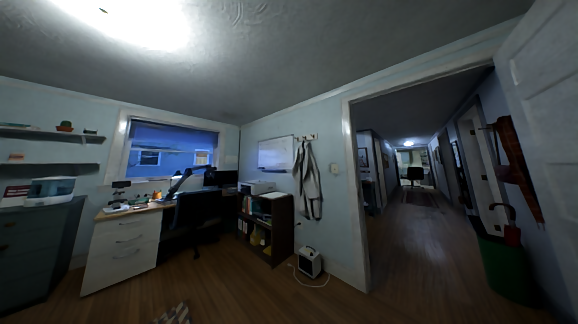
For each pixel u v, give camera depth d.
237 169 2.544
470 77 1.203
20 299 0.880
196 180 2.034
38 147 1.206
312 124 1.504
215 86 1.309
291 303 0.923
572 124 0.446
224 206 2.291
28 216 0.931
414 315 0.845
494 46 0.729
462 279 1.102
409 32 0.784
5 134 1.114
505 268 0.953
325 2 0.634
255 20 0.711
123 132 1.572
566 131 0.466
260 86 1.316
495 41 0.740
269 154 1.945
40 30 0.754
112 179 1.472
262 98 1.556
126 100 1.577
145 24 0.663
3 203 0.970
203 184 1.999
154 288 1.044
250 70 1.090
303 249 1.253
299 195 1.376
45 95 1.261
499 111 1.015
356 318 0.831
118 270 1.082
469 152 1.775
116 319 0.836
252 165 2.225
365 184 2.473
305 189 1.352
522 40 0.551
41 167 1.205
